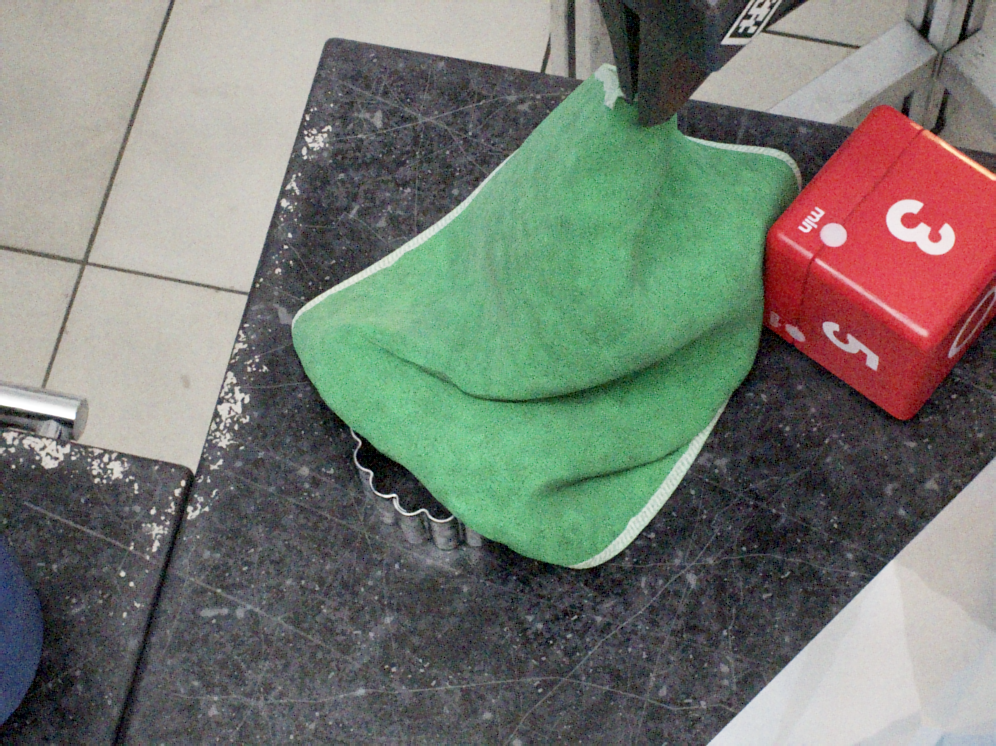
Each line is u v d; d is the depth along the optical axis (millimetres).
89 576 694
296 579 691
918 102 1668
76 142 1753
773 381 712
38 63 1784
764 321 713
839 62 1594
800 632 678
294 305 730
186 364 1671
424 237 734
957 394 707
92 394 1664
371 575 691
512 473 668
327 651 682
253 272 1700
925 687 669
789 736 664
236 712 675
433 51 1773
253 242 1710
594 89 634
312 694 676
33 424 783
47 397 783
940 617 677
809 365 714
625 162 618
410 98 759
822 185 672
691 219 663
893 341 661
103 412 1658
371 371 683
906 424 704
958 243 662
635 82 599
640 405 694
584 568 689
